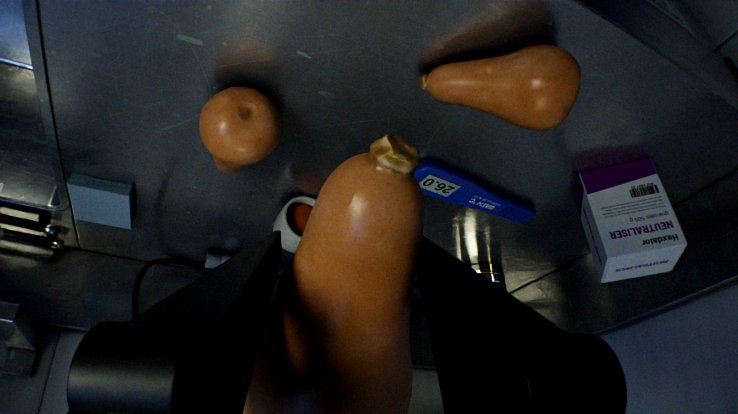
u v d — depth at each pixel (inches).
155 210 21.39
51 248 24.25
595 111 15.82
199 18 12.41
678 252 16.40
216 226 22.82
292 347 4.99
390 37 13.12
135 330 3.04
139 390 2.74
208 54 13.53
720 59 19.40
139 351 2.85
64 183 19.28
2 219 20.81
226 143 13.48
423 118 16.13
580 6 12.11
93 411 2.76
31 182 20.98
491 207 20.52
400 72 14.28
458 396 4.34
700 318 19.63
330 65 14.00
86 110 15.40
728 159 18.21
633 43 13.15
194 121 16.10
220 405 4.16
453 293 4.31
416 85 14.77
